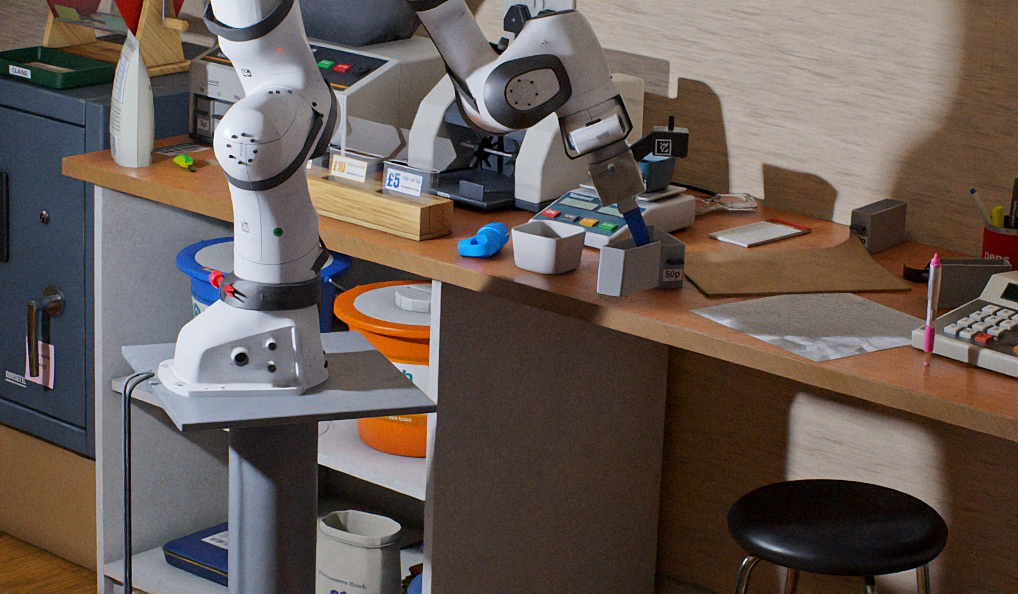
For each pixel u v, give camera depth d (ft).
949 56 12.896
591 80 11.465
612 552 14.220
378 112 13.957
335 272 14.218
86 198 14.728
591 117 11.465
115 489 14.798
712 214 13.497
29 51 15.471
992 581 13.270
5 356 15.491
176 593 14.494
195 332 11.613
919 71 13.026
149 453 14.938
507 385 13.269
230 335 11.541
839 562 12.033
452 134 13.816
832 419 13.754
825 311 11.885
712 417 14.273
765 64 13.631
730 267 12.486
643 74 14.164
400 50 14.251
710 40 13.833
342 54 14.188
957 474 13.300
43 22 17.359
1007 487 13.116
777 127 13.653
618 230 12.730
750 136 13.776
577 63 11.436
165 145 14.489
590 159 11.587
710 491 14.373
